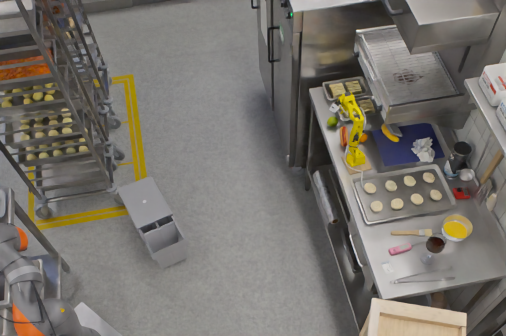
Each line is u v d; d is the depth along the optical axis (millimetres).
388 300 2100
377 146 2608
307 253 3383
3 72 2598
